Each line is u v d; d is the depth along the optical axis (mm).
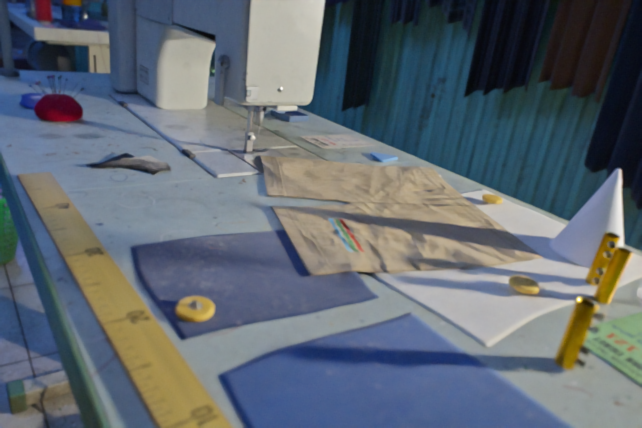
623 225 1603
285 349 330
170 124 812
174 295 371
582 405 317
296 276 419
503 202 663
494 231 559
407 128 2298
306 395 294
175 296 370
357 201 592
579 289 462
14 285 1682
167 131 771
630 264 529
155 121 817
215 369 305
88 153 638
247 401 284
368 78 2295
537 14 1620
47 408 1233
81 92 950
